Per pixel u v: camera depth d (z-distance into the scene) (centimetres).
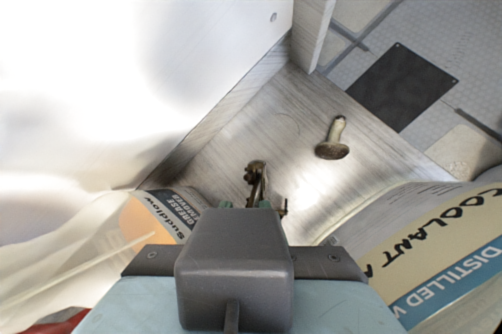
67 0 8.3
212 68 17.8
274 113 27.5
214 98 21.8
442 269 9.7
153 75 13.9
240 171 27.9
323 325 5.3
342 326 5.2
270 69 25.7
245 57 20.1
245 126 28.4
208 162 29.2
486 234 9.7
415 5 110.3
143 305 6.0
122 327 5.4
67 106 11.4
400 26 111.0
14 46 8.3
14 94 9.4
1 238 15.6
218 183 28.5
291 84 27.3
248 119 28.3
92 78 11.2
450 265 9.6
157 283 6.8
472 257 9.3
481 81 100.1
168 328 5.3
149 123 17.4
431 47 106.5
